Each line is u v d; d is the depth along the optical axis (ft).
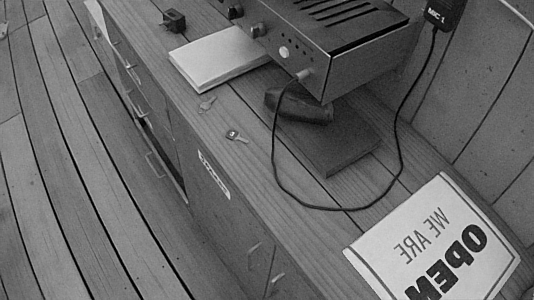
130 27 3.322
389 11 2.260
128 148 5.938
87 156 5.808
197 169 3.303
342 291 1.968
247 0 2.337
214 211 3.516
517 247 2.106
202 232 4.763
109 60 5.589
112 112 6.388
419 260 2.071
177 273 4.793
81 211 5.214
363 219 2.245
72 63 7.175
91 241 4.941
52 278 4.536
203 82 2.772
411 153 2.565
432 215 2.257
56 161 5.720
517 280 1.952
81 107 6.442
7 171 5.530
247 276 3.680
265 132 2.624
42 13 8.384
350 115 2.627
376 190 2.373
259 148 2.539
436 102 2.418
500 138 2.058
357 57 2.072
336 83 2.135
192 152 3.170
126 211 5.267
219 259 4.913
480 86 2.043
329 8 2.256
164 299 4.534
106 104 6.498
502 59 1.815
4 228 4.894
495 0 1.670
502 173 2.140
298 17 2.146
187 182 4.005
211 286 4.680
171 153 4.033
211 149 2.518
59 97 6.581
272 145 2.449
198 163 3.166
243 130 2.627
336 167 2.376
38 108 6.407
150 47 3.144
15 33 7.905
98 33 5.261
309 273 2.030
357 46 2.007
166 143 4.021
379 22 2.170
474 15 1.850
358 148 2.454
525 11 1.516
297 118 2.472
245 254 3.274
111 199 5.369
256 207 2.272
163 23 3.229
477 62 1.986
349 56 2.011
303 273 2.057
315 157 2.440
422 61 2.363
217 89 2.858
